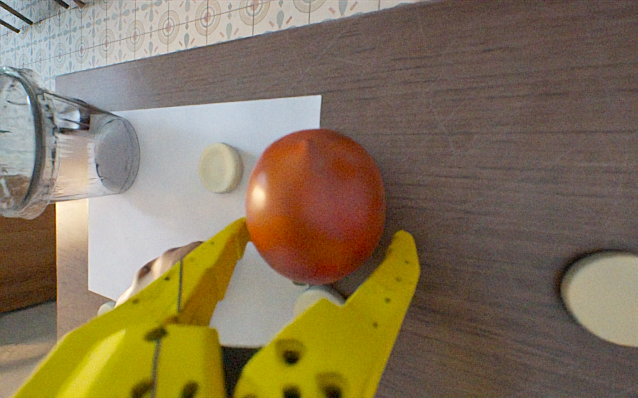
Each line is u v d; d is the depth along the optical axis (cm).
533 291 11.2
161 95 20.3
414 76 12.8
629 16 9.7
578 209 10.5
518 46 11.1
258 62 16.5
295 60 15.4
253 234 9.4
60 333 28.4
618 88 9.9
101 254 24.5
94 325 6.4
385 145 13.5
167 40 100.1
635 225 9.9
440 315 12.8
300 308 15.0
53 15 133.1
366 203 8.2
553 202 10.8
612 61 9.9
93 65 120.6
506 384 11.8
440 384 12.9
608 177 10.1
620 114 9.9
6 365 71.8
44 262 102.6
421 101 12.7
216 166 17.2
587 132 10.3
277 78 16.0
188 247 16.1
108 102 23.1
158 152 20.6
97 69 23.6
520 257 11.4
